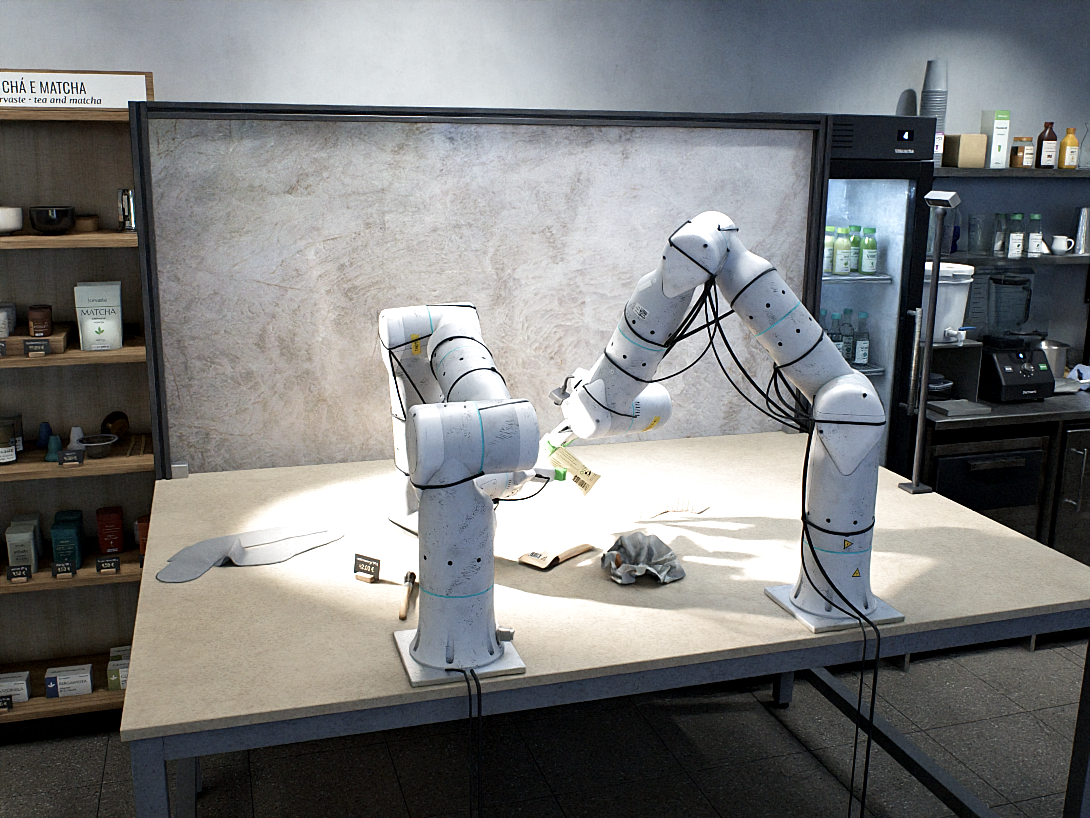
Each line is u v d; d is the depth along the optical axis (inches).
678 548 91.11
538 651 72.26
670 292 76.18
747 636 74.82
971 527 96.93
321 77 131.21
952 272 140.11
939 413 140.56
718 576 85.26
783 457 118.28
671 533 94.63
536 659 71.12
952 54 156.37
